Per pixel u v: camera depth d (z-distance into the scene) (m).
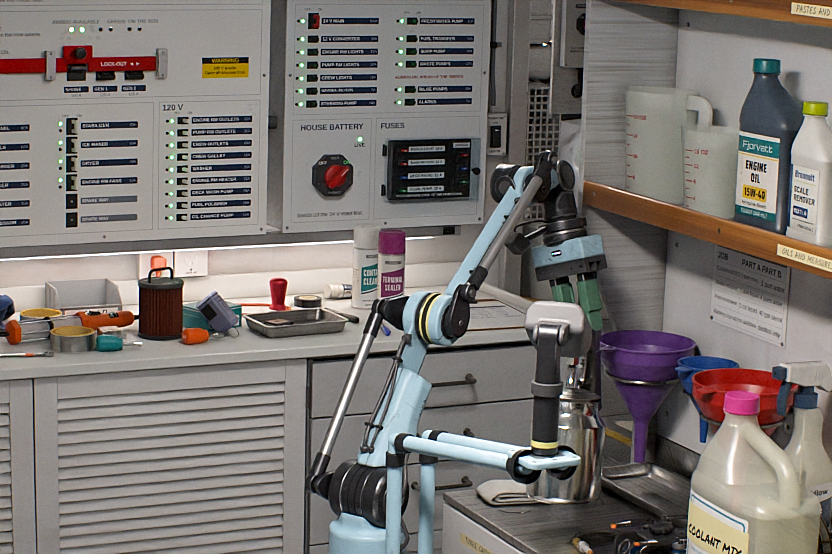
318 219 4.593
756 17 2.438
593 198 2.841
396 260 4.499
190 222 4.455
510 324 4.460
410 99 4.637
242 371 4.150
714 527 2.306
